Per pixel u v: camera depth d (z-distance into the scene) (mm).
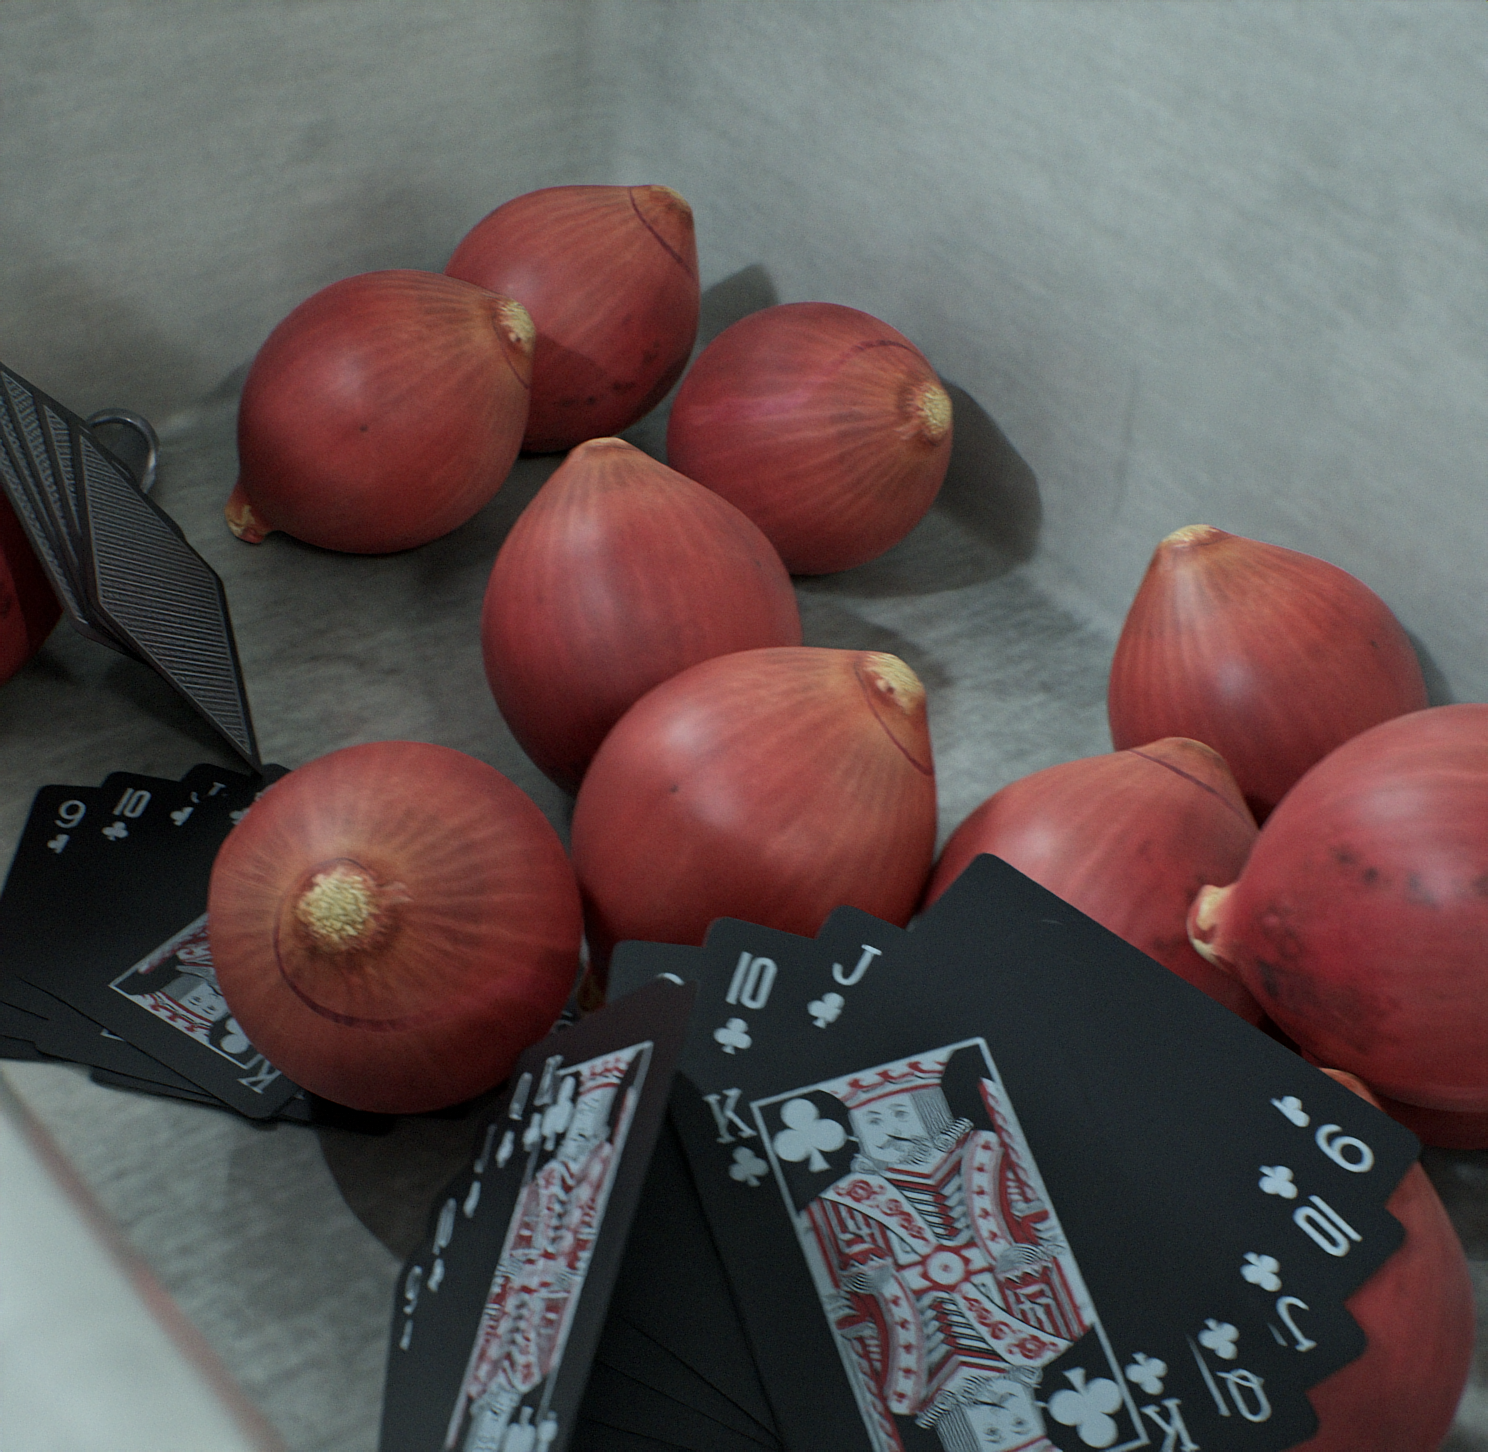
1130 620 518
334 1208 443
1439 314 501
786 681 447
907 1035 376
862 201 632
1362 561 542
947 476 644
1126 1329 351
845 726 441
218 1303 423
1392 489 528
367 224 662
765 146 655
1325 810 389
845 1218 360
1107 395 587
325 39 619
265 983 417
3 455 500
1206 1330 352
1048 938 386
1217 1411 345
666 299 621
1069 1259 357
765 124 652
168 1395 84
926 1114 369
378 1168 451
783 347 573
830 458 570
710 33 656
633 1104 349
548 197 619
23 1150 94
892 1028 377
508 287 610
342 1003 410
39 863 509
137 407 645
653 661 490
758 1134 367
